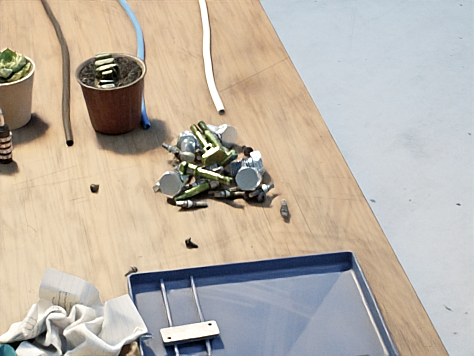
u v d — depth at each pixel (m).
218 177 1.541
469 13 4.034
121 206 1.538
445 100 3.555
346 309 1.374
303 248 1.473
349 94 3.573
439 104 3.535
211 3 2.021
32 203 1.540
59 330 1.304
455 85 3.630
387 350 1.315
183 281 1.409
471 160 3.292
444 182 3.202
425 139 3.376
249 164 1.587
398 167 3.257
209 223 1.512
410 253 2.946
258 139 1.675
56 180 1.583
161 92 1.776
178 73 1.823
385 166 3.260
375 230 1.506
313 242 1.483
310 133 1.690
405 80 3.649
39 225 1.501
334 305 1.379
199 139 1.592
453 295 2.815
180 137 1.624
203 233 1.494
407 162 3.278
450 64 3.738
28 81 1.654
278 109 1.742
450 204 3.119
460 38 3.883
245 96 1.771
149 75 1.817
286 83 1.804
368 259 1.457
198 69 1.835
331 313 1.368
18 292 1.394
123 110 1.650
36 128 1.688
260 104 1.752
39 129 1.686
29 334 1.291
